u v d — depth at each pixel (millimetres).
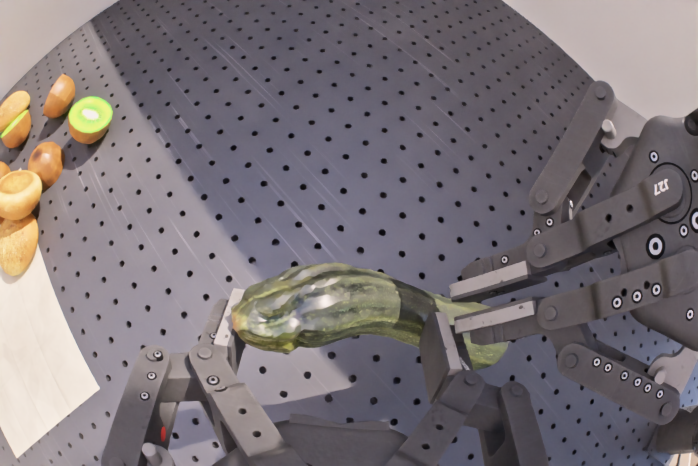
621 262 103
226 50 408
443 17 463
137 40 411
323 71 404
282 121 377
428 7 469
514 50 457
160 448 94
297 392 294
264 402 288
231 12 435
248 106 381
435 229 352
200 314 307
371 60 417
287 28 427
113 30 420
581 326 116
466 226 355
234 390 109
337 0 455
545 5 445
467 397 124
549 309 119
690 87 297
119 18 430
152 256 319
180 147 358
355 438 106
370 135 380
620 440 287
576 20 417
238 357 149
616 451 282
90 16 427
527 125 408
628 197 97
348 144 374
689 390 308
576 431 292
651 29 304
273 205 346
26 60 371
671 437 248
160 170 348
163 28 420
